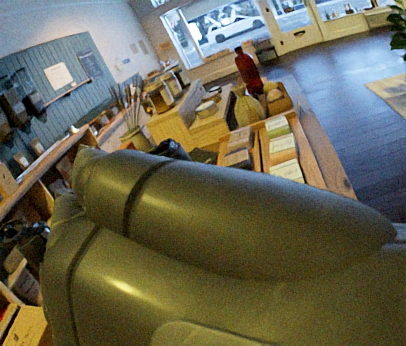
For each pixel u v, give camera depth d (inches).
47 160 78.71
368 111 86.65
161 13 221.83
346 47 167.94
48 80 110.79
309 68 158.31
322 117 98.83
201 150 31.90
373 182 59.63
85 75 137.68
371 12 183.37
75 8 141.28
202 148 34.91
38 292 67.68
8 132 72.50
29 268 74.74
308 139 25.34
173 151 13.49
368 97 94.84
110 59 167.48
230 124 37.52
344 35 202.33
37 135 99.33
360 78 113.15
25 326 15.47
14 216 70.40
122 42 187.82
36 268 13.64
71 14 136.72
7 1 89.27
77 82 130.30
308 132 26.41
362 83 107.71
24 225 14.80
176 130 34.48
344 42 182.37
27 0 102.42
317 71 147.11
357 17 190.16
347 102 99.50
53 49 116.76
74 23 138.31
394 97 85.04
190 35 238.15
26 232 14.24
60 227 2.10
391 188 54.75
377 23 182.06
